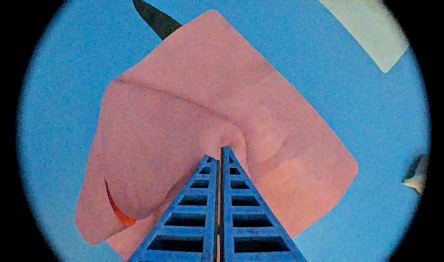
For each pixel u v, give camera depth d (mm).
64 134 222
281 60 226
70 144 221
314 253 207
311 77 223
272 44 227
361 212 210
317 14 230
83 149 220
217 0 234
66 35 234
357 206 210
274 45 227
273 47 227
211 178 76
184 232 54
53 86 228
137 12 234
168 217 59
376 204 210
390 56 224
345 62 225
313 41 227
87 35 233
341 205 211
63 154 220
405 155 214
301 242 208
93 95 226
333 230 209
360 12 229
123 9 235
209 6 233
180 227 55
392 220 207
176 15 233
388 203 210
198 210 62
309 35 228
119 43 231
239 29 230
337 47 226
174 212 61
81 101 225
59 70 230
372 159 214
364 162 214
